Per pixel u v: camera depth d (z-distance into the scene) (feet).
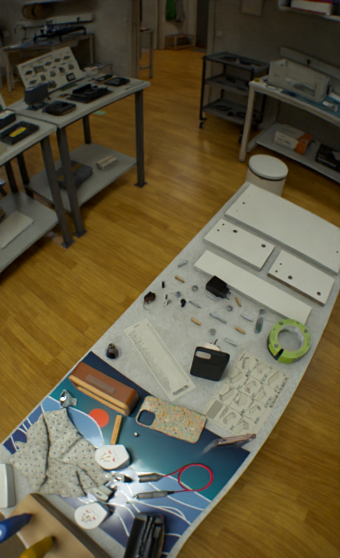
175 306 3.017
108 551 1.576
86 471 1.999
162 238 7.068
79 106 5.275
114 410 2.374
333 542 3.214
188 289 3.139
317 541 3.218
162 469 2.064
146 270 6.519
